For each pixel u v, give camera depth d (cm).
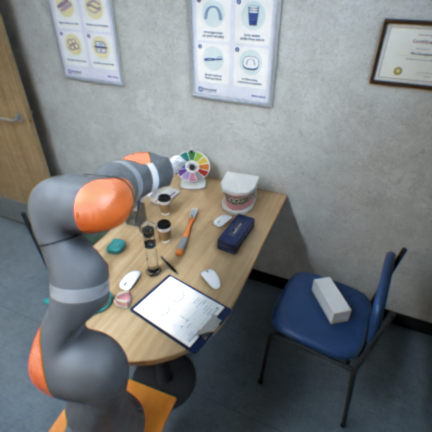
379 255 196.7
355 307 166.7
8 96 223.1
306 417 173.1
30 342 207.0
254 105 178.5
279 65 164.5
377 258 198.3
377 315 128.1
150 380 186.8
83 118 232.7
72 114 234.8
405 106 152.3
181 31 174.9
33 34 212.8
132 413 106.0
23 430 168.3
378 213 183.7
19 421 171.6
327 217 197.4
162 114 205.7
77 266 79.8
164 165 111.9
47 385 83.7
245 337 209.8
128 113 215.4
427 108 149.3
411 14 134.8
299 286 177.4
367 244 196.1
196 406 177.3
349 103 160.9
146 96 203.6
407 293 202.5
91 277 80.8
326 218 198.0
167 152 219.2
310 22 150.1
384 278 137.7
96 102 221.0
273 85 169.2
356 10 141.2
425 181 165.5
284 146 185.2
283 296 172.2
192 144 192.8
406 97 150.3
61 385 82.5
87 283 80.2
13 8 208.6
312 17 148.8
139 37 185.8
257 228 174.6
